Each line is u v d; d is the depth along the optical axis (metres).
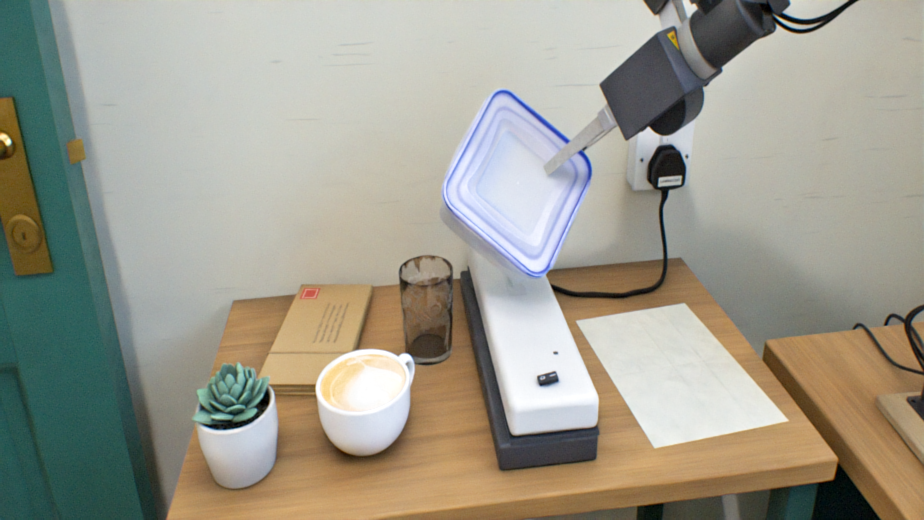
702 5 0.711
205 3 0.920
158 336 1.075
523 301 0.892
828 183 1.123
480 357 0.873
